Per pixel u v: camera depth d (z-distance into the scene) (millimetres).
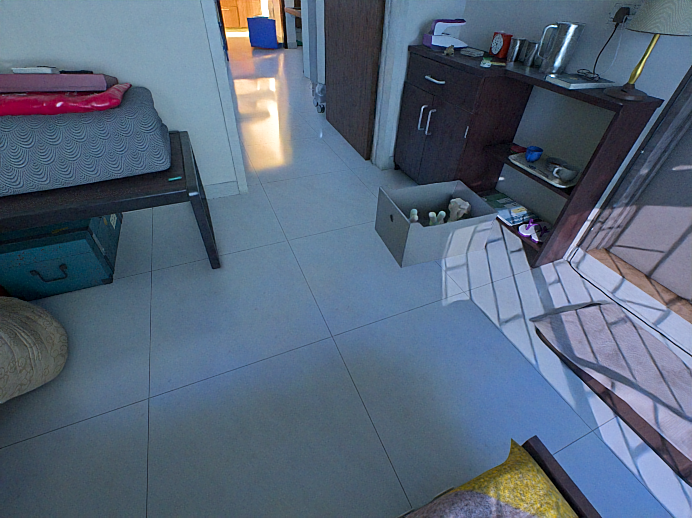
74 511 786
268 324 1220
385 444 925
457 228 1428
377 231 1664
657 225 1293
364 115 2156
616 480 880
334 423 962
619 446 945
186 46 1402
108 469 854
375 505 818
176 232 1614
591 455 924
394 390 1046
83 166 1091
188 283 1360
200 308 1264
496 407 1017
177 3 1307
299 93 3498
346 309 1289
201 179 1777
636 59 1154
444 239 1448
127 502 803
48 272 1212
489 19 1652
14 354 908
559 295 1391
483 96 1429
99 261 1265
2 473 838
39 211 1021
